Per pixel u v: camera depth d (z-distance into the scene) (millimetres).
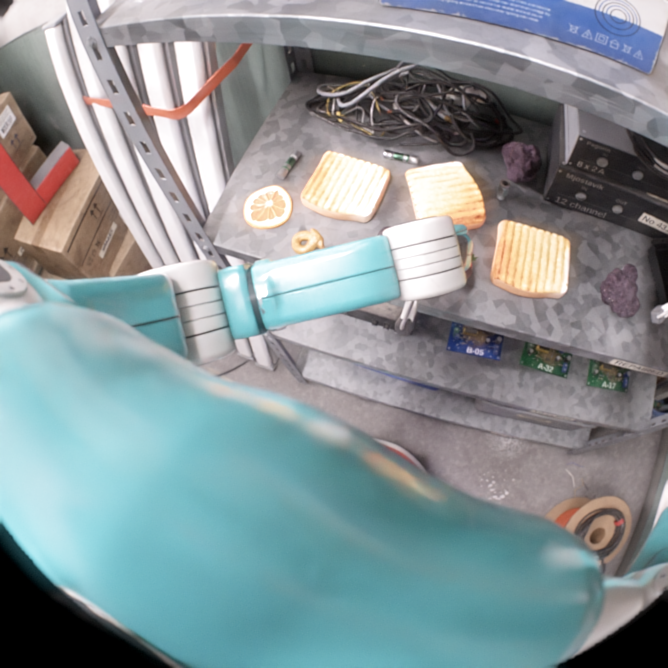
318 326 1011
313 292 350
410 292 356
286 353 1263
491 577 58
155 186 908
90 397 70
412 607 50
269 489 63
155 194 932
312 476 70
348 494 70
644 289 586
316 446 81
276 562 52
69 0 249
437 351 974
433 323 1002
